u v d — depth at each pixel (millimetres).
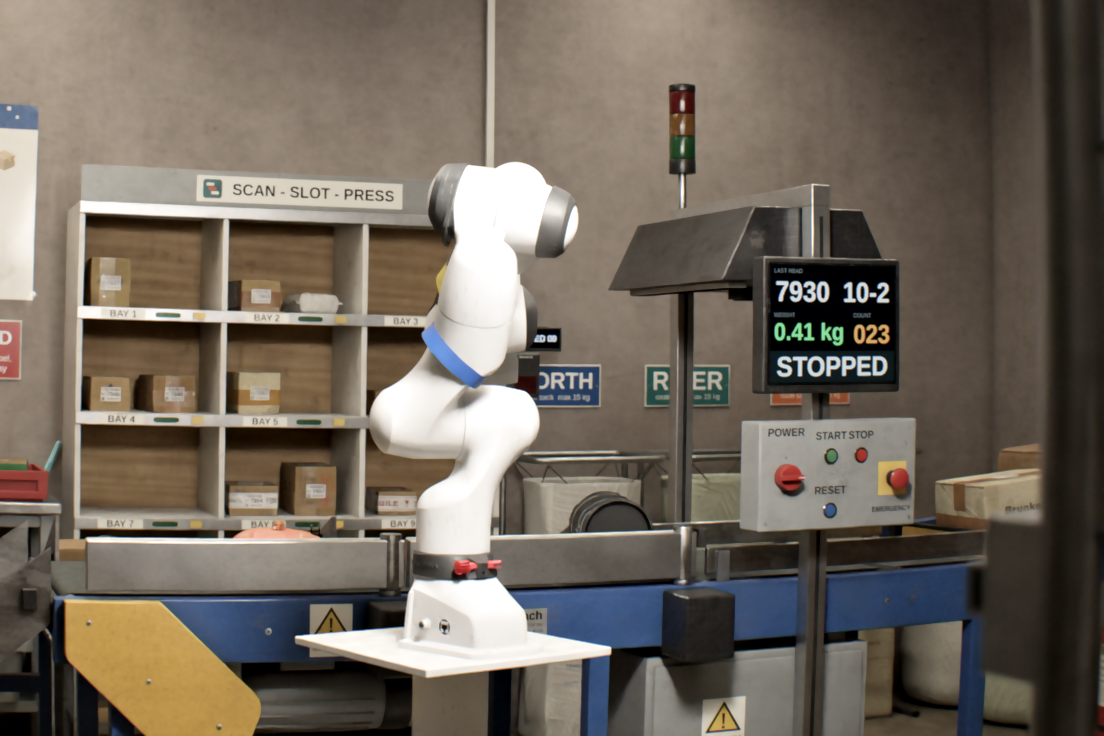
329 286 5536
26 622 2824
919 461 6120
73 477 4917
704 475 5762
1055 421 578
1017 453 3804
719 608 3047
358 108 5648
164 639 2833
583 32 5906
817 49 6168
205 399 5265
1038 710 568
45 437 5245
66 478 5104
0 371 5222
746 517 3119
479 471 2557
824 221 3262
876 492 3153
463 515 2541
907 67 6274
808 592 3174
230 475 5378
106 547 2857
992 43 6369
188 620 2877
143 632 2824
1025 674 577
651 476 5808
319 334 5510
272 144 5553
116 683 2801
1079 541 568
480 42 5794
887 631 5605
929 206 6240
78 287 4955
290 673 3010
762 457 3091
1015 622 586
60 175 5346
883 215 6177
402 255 5616
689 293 3810
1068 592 566
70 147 5365
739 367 5945
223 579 2908
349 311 5330
